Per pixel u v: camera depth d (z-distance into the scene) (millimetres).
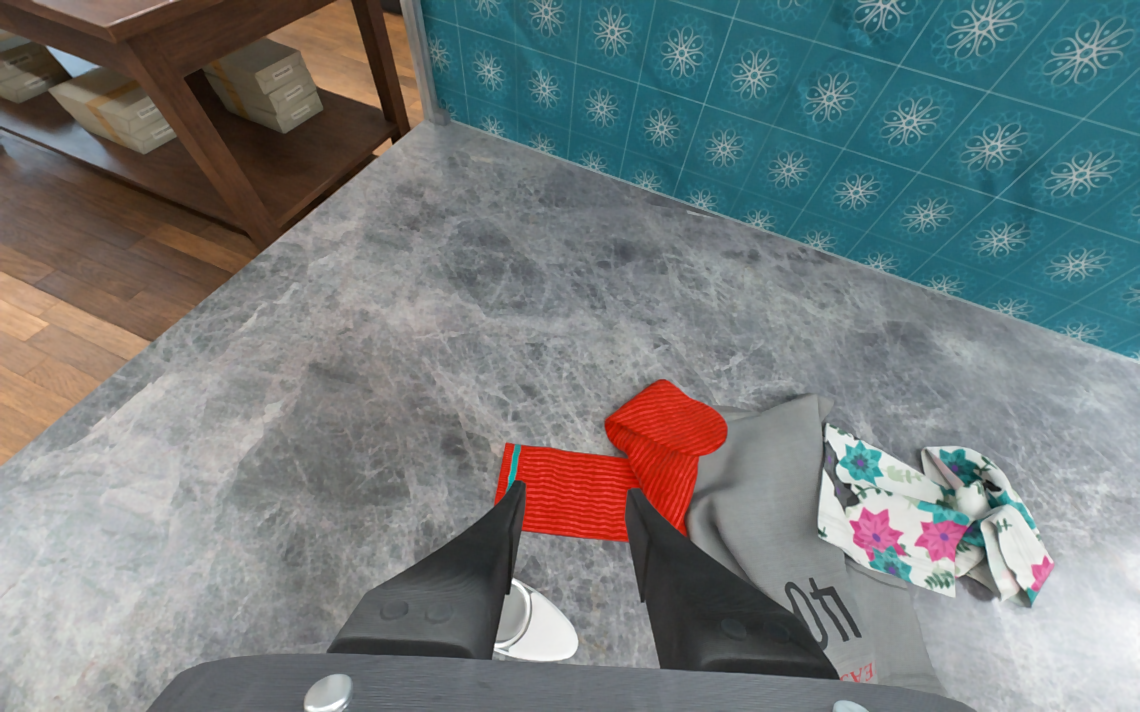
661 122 582
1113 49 379
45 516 363
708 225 642
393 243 562
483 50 603
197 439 408
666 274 580
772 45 471
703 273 588
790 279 599
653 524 120
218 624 336
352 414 435
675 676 62
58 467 384
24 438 1185
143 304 1442
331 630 341
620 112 594
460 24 587
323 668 60
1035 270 540
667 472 409
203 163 1156
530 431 444
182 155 1510
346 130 1674
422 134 691
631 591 376
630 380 488
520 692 58
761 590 365
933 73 437
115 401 419
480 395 460
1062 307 561
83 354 1329
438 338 493
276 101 1544
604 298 548
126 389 426
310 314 493
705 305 558
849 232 596
